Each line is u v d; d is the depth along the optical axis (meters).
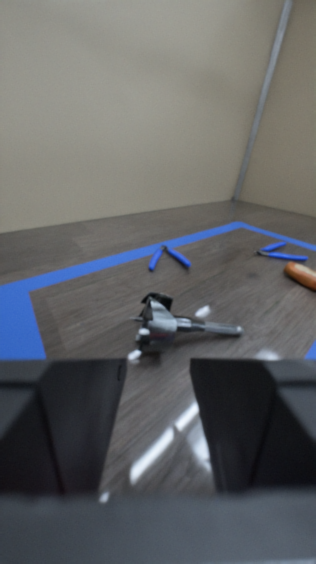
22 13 0.310
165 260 0.372
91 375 0.056
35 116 0.382
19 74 0.341
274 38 0.657
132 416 0.148
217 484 0.062
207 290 0.296
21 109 0.365
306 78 0.646
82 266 0.335
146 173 0.604
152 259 0.353
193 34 0.490
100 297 0.267
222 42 0.548
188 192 0.764
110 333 0.215
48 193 0.462
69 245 0.406
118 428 0.141
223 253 0.415
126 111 0.481
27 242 0.407
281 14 0.626
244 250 0.436
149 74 0.472
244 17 0.552
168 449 0.132
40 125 0.393
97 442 0.062
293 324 0.243
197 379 0.096
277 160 0.797
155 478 0.120
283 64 0.679
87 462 0.053
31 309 0.239
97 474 0.062
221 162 0.800
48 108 0.388
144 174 0.601
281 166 0.793
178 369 0.183
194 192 0.786
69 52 0.367
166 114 0.550
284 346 0.213
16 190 0.421
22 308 0.240
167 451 0.132
